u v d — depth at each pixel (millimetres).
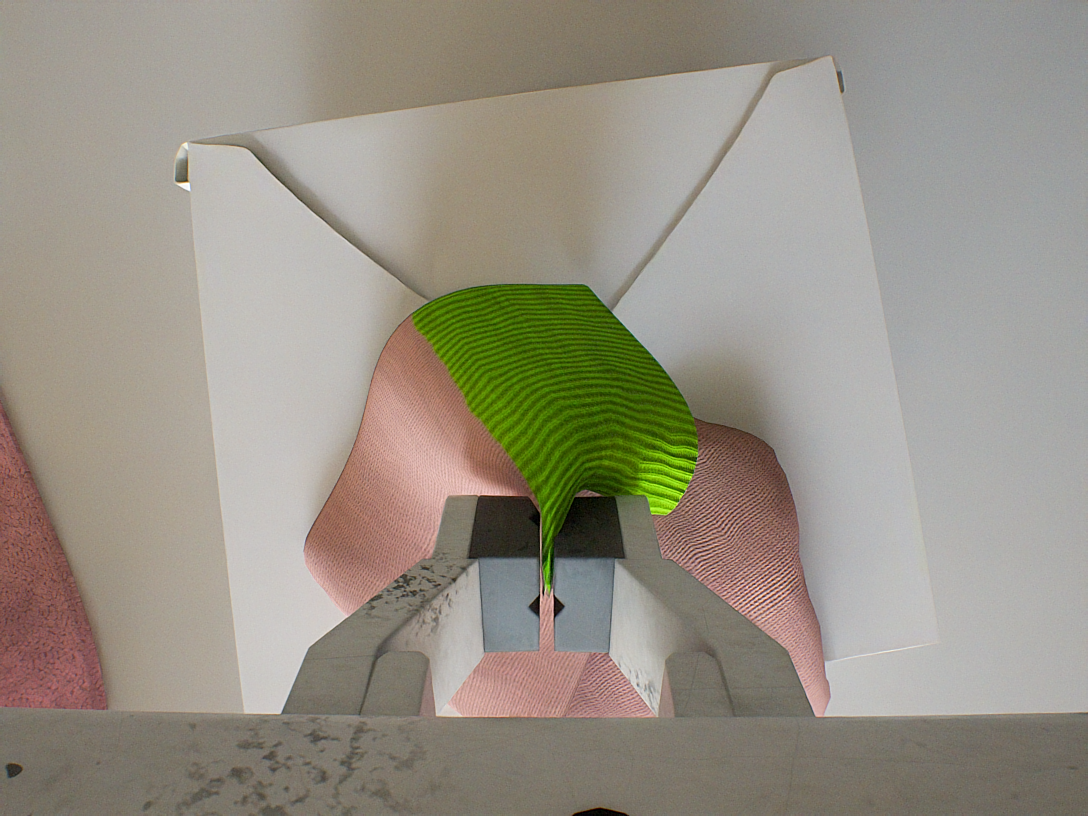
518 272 147
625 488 104
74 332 214
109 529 210
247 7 223
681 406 114
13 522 207
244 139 149
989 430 216
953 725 53
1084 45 226
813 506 144
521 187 149
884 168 222
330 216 148
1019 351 218
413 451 122
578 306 134
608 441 96
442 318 125
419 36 223
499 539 89
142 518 210
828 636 142
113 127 220
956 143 223
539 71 223
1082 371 218
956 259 220
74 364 214
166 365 214
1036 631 211
